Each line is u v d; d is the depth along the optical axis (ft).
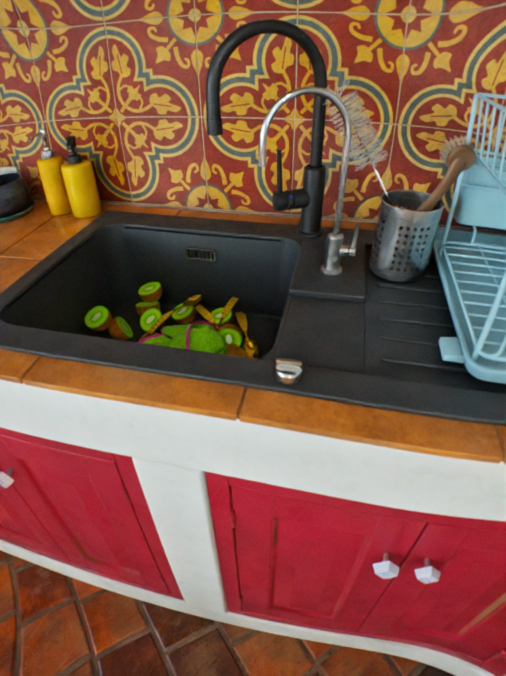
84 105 2.882
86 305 2.828
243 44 2.432
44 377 1.713
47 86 2.834
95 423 1.796
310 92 1.728
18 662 3.102
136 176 3.147
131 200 3.286
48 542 3.164
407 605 2.388
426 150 2.578
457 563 1.971
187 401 1.589
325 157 2.753
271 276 2.904
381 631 2.800
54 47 2.644
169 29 2.452
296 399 1.586
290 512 1.942
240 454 1.690
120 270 3.127
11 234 2.918
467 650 2.685
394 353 1.805
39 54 2.693
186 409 1.571
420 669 3.002
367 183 2.795
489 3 2.040
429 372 1.705
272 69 2.493
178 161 3.000
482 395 1.550
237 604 2.976
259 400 1.585
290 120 2.660
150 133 2.917
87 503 2.449
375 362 1.760
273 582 2.585
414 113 2.458
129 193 3.251
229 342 2.735
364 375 1.650
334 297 2.154
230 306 2.928
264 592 2.688
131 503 2.294
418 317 2.017
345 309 2.085
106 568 3.184
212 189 3.072
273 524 2.062
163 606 3.418
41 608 3.367
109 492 2.257
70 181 2.917
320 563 2.224
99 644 3.156
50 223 3.049
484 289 2.129
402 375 1.693
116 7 2.417
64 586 3.543
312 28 2.291
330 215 2.990
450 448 1.393
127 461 1.989
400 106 2.454
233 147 2.849
